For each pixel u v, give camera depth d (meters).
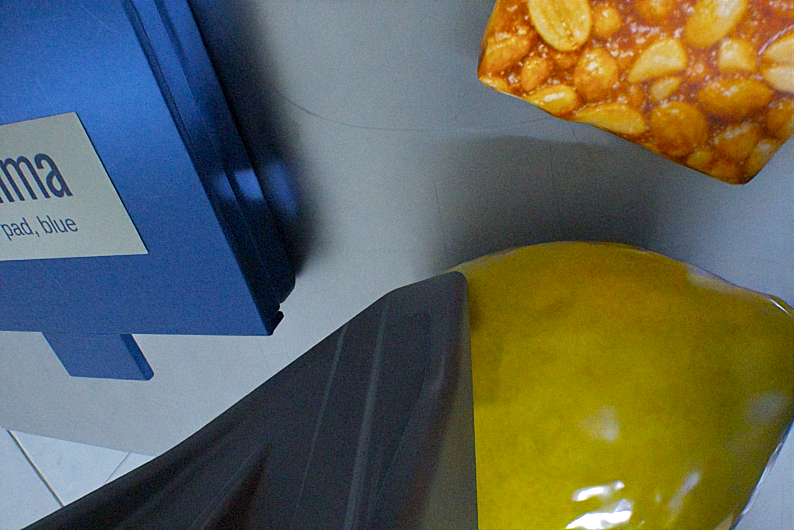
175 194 0.115
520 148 0.108
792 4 0.072
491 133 0.108
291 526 0.058
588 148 0.104
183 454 0.072
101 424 0.212
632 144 0.102
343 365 0.078
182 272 0.127
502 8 0.084
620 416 0.073
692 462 0.073
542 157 0.108
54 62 0.107
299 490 0.062
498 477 0.076
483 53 0.088
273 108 0.120
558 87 0.086
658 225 0.108
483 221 0.119
